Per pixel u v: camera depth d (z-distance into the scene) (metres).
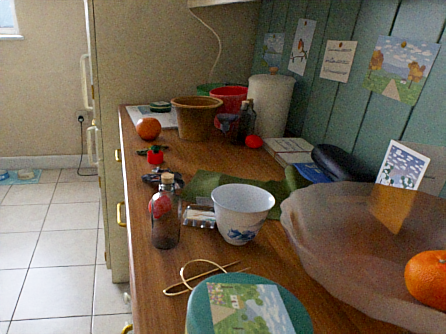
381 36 0.579
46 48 2.494
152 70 1.193
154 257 0.432
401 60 0.541
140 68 1.186
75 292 1.615
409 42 0.525
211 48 1.173
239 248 0.448
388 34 0.566
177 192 0.593
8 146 2.834
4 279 1.697
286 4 0.892
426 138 0.504
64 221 2.179
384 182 0.498
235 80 1.157
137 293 0.376
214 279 0.271
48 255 1.868
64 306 1.537
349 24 0.658
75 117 2.761
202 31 1.145
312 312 0.351
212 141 0.836
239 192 0.470
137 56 1.166
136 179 0.641
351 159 0.575
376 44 0.591
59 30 2.443
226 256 0.434
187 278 0.397
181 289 0.381
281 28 0.923
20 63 2.529
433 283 0.317
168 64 1.187
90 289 1.633
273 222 0.505
